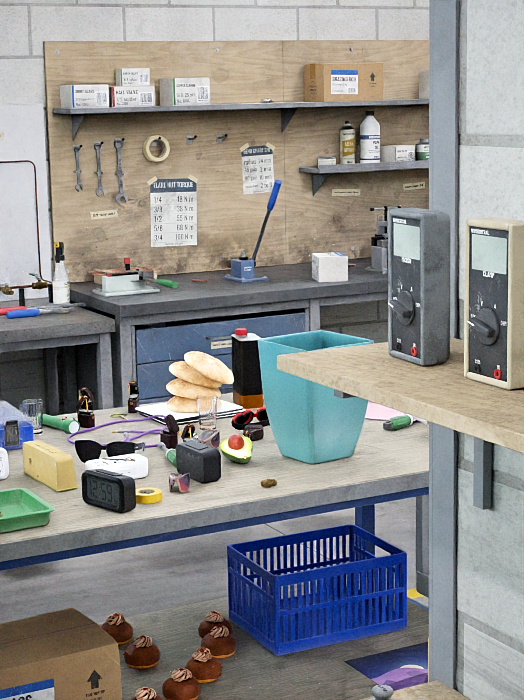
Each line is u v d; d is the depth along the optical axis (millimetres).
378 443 3499
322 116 6205
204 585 4858
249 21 5999
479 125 1669
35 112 5595
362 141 6208
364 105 6067
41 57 5606
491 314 1451
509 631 1721
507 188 1636
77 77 5661
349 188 6324
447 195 1730
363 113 6299
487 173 1667
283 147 6139
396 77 6350
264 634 3758
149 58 5791
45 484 3179
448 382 1490
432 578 1847
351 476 3208
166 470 3291
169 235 5951
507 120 1622
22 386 5776
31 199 5641
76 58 5647
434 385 1477
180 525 2966
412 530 5410
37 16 5571
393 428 3619
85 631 3373
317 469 3273
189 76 5885
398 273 1605
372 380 1508
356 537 4073
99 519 2926
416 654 3701
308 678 3568
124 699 3468
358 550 4068
